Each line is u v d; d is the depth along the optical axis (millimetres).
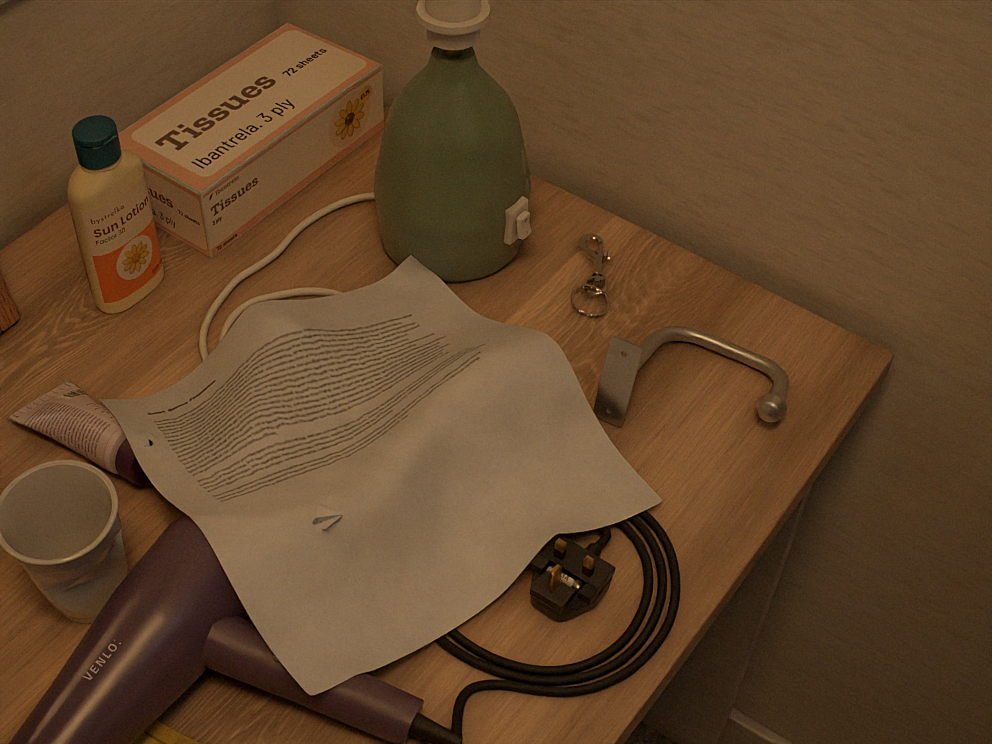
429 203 991
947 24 830
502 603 851
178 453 880
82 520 832
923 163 910
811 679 1386
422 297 1041
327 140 1127
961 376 1006
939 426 1053
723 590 861
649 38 998
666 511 905
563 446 925
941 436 1058
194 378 963
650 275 1066
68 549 844
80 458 922
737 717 1507
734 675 1409
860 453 1131
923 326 1001
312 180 1137
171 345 1000
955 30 829
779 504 911
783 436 953
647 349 974
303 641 775
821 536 1232
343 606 803
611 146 1095
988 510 1073
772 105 965
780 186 1008
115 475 913
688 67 992
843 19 880
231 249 1075
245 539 788
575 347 1009
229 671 769
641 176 1095
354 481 841
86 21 1053
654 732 1596
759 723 1503
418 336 1001
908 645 1248
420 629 823
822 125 947
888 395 1069
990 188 887
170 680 751
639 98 1043
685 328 1008
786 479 926
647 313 1036
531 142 1153
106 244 968
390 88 1225
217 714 789
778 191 1012
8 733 772
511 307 1037
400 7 1148
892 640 1259
